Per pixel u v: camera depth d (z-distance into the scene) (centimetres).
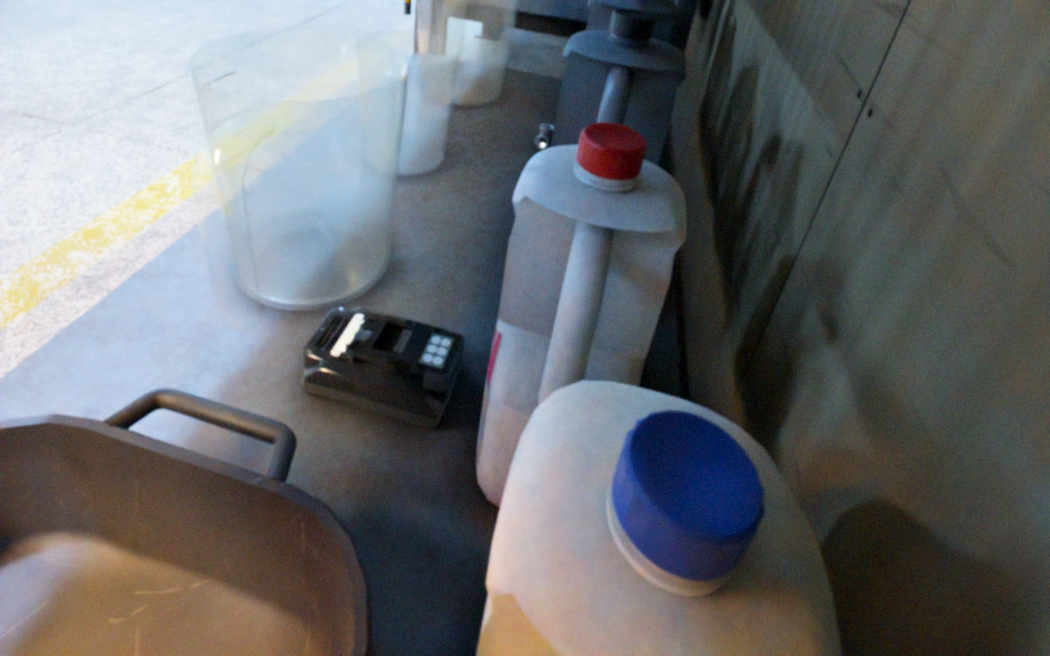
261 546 35.5
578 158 37.8
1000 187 27.0
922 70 35.9
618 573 17.8
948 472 26.5
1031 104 26.1
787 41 65.9
